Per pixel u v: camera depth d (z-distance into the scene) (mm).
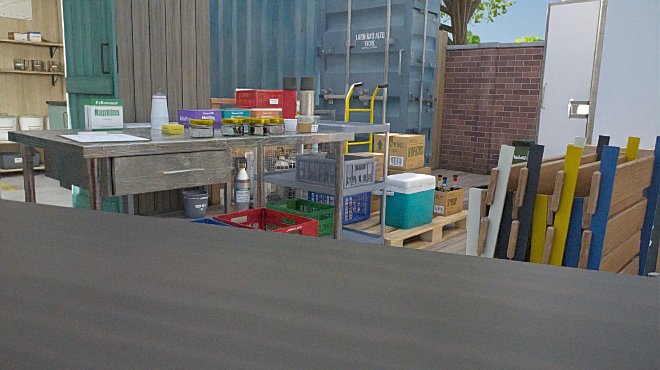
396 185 3528
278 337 250
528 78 6774
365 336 254
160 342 242
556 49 4619
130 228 440
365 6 4954
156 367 220
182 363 224
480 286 327
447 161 7705
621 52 2639
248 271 342
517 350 244
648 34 2545
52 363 221
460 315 282
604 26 2683
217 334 252
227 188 4360
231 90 6539
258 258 370
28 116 6003
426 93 7129
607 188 784
